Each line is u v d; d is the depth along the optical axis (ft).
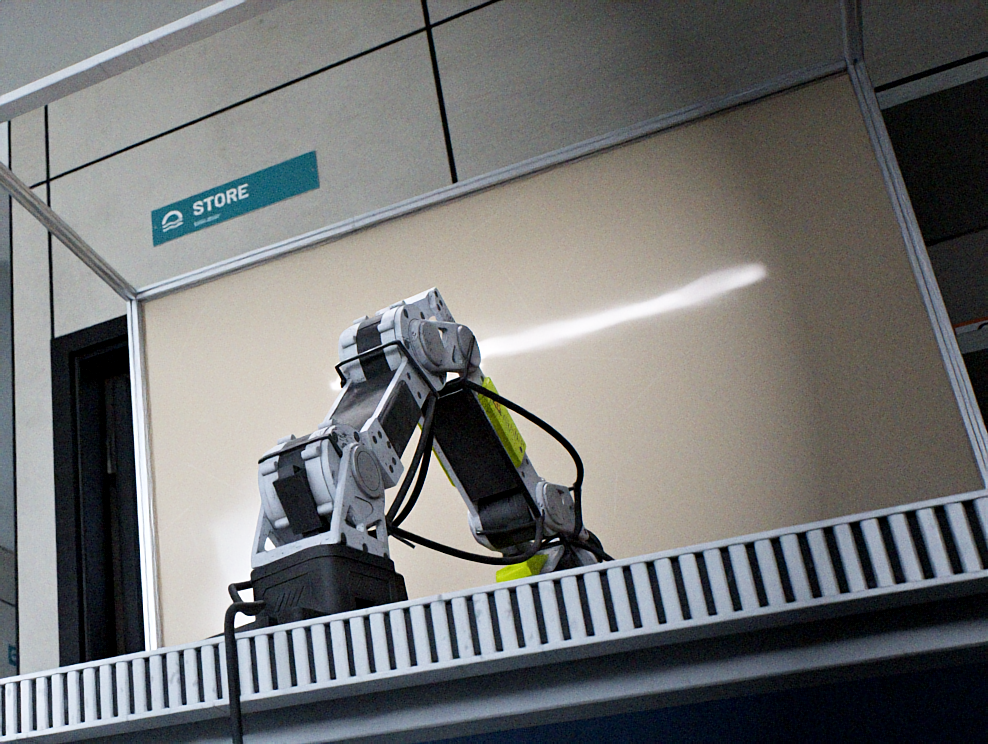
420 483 3.727
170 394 7.293
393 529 3.344
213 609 6.729
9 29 10.816
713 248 6.029
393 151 9.466
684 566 2.357
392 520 3.358
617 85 8.718
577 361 6.182
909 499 5.302
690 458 5.782
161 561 6.977
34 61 11.173
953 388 5.294
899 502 5.317
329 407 6.766
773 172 6.003
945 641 2.233
